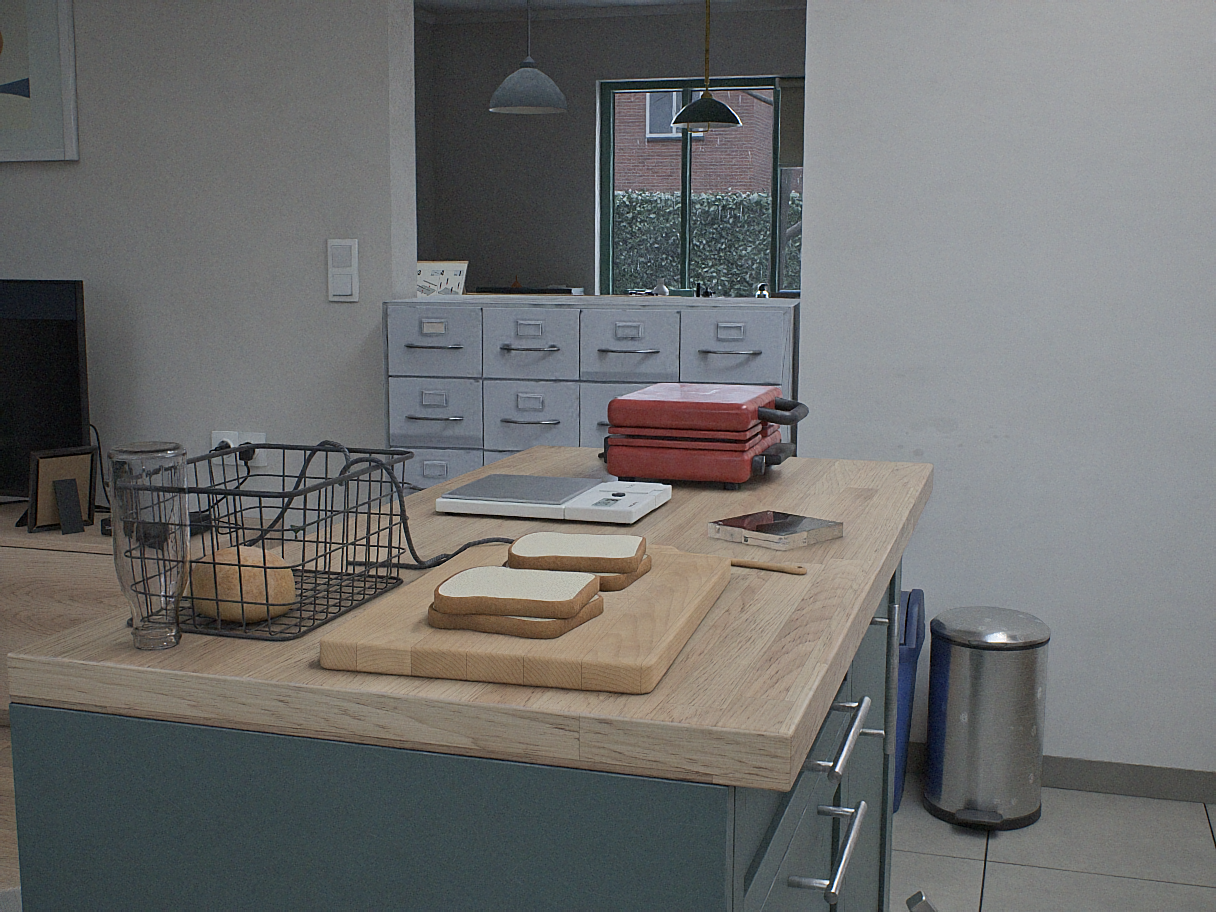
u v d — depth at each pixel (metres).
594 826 0.963
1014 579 3.199
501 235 8.647
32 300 3.610
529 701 0.976
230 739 1.037
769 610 1.222
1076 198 3.050
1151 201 3.008
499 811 0.982
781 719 0.941
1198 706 3.120
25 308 3.619
